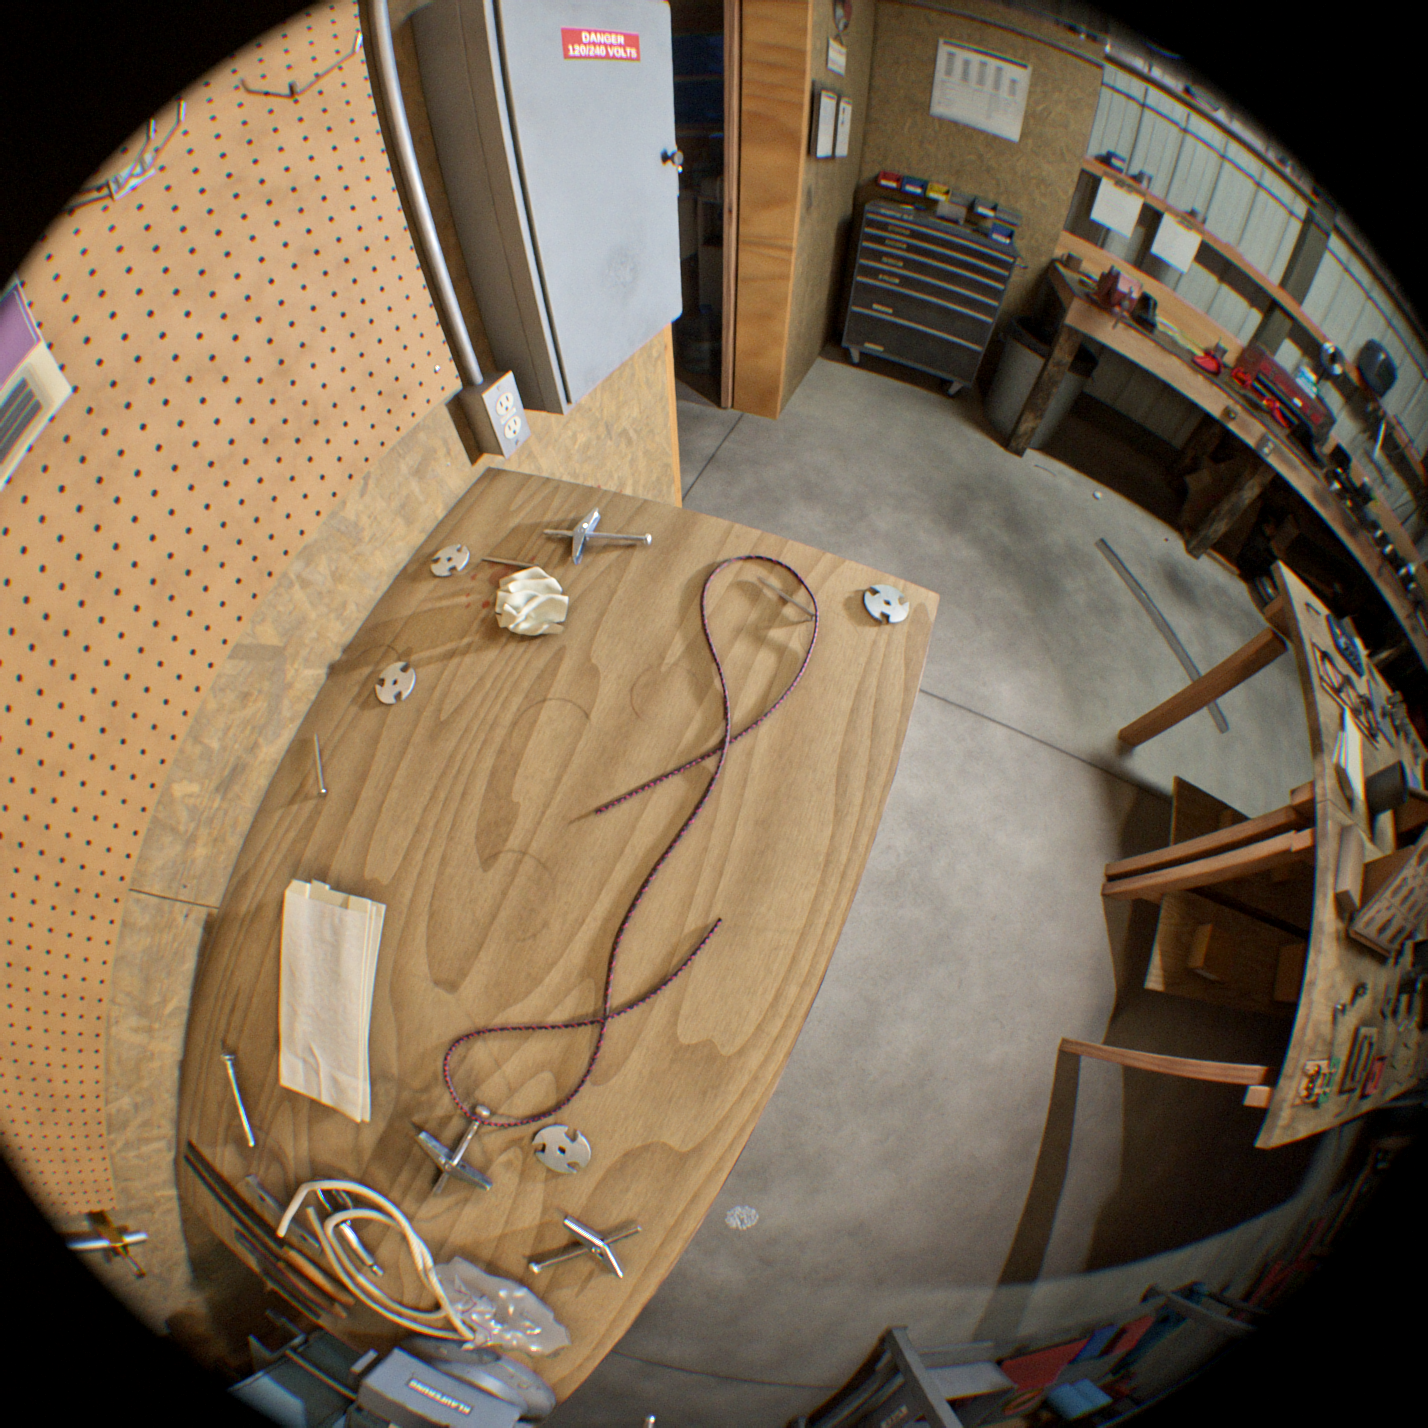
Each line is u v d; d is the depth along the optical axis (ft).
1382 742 1.535
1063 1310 1.808
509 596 1.600
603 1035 1.175
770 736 1.503
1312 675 1.757
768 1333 2.306
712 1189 1.004
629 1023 1.201
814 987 1.233
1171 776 4.394
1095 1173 2.742
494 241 1.119
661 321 2.113
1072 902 3.962
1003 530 5.695
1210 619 5.294
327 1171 0.917
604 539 1.800
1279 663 5.038
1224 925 3.049
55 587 0.440
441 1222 0.899
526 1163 1.021
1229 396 3.205
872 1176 3.092
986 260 4.327
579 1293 0.820
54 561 0.414
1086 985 3.631
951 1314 2.182
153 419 0.544
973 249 4.264
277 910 1.275
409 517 1.707
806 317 5.623
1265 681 4.895
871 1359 1.975
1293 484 3.305
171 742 0.940
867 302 5.843
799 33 1.253
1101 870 4.058
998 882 4.085
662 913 1.316
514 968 1.252
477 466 1.938
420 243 1.001
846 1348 2.113
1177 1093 2.939
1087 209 3.353
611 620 1.662
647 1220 0.958
